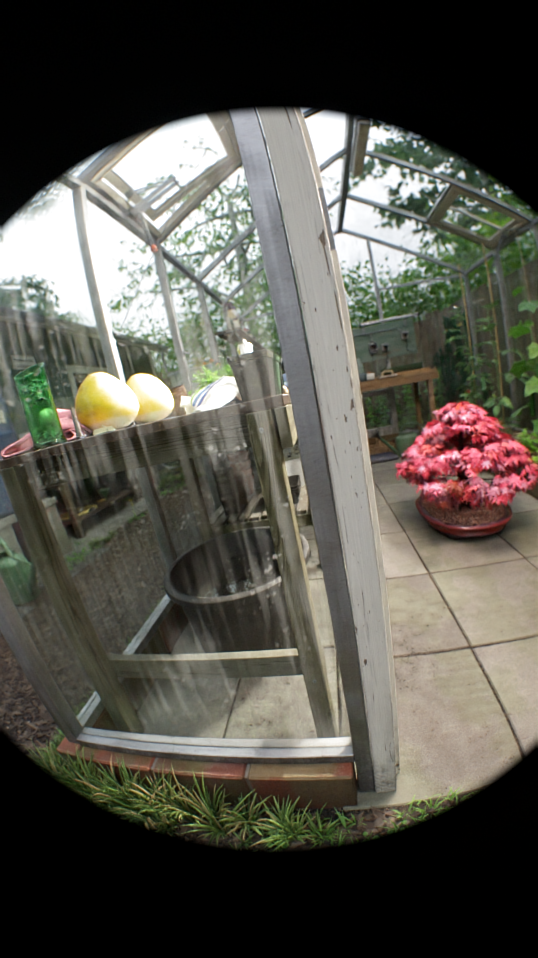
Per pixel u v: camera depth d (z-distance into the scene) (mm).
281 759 570
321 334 365
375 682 485
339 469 404
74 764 614
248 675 713
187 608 958
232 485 1592
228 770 579
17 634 591
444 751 617
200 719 836
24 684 1046
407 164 1816
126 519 3026
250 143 318
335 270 379
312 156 343
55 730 833
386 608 492
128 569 1917
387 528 1757
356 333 3354
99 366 4061
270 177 328
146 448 597
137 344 4613
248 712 835
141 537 2445
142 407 875
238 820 531
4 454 614
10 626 581
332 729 672
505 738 594
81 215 972
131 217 1307
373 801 551
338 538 432
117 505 3701
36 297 7776
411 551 1477
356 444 393
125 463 611
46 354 3182
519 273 2422
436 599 1123
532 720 608
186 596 908
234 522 1552
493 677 762
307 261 346
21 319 2574
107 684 735
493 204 1832
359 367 5114
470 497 1303
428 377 2875
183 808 528
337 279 382
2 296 5846
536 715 616
